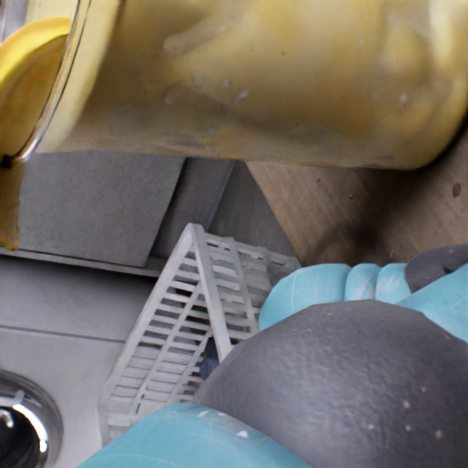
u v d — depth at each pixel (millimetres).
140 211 2669
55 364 2607
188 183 2741
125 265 2749
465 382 59
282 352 61
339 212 370
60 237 2649
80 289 2766
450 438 58
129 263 2744
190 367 2523
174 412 60
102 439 2501
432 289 69
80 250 2684
